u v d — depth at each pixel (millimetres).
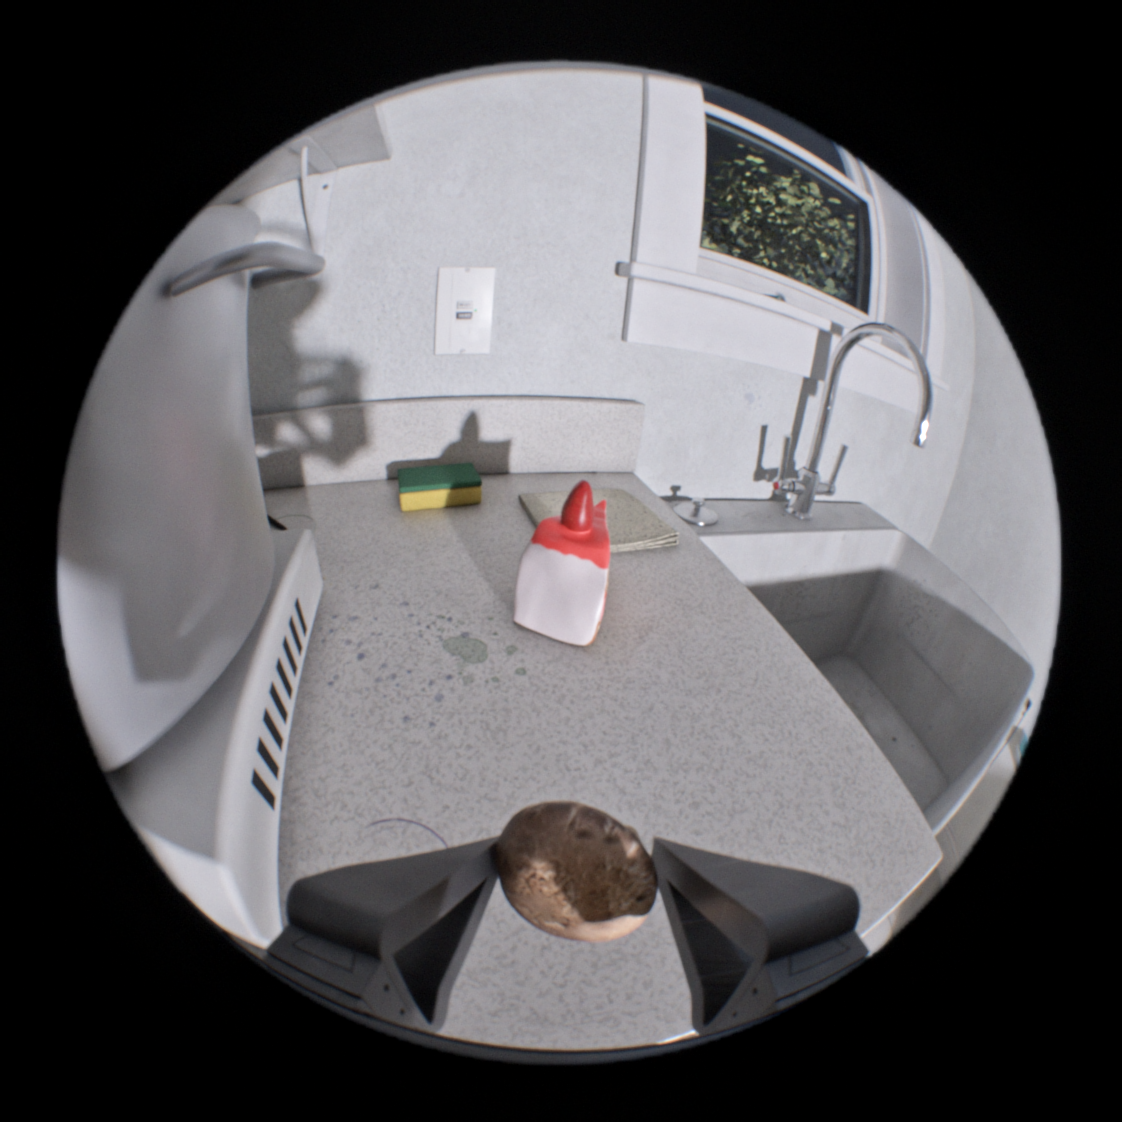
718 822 199
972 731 487
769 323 550
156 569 104
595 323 522
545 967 130
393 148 320
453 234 417
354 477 524
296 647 236
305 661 270
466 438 538
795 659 314
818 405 666
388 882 65
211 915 72
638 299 500
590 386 569
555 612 309
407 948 70
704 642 327
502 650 304
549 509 481
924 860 144
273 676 192
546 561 312
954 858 601
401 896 60
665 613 355
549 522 323
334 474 514
